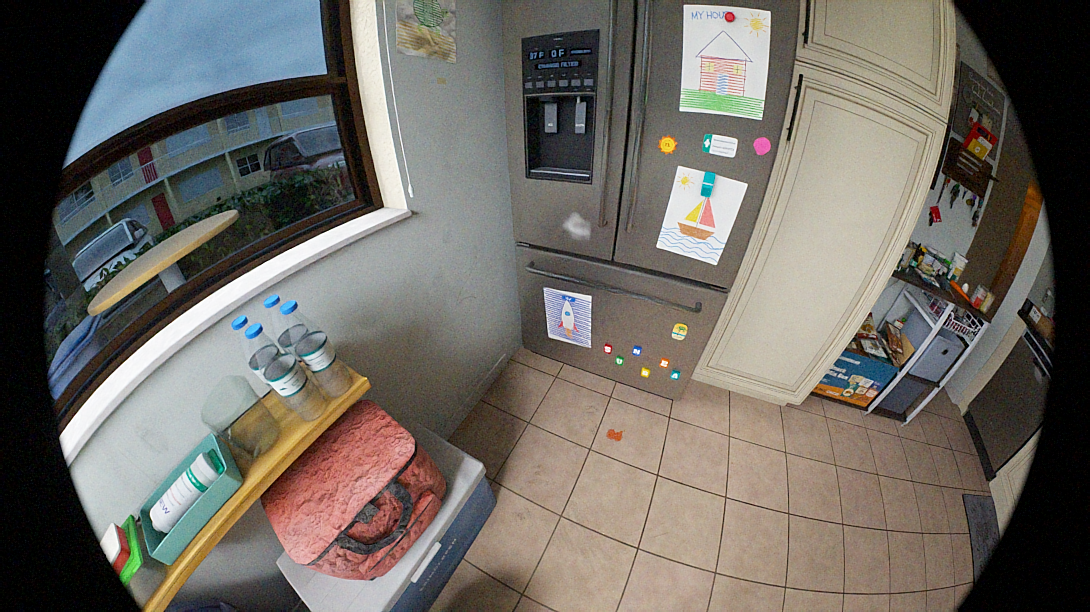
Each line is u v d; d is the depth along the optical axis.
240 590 0.323
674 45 0.532
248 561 0.372
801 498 0.843
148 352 0.235
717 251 0.781
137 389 0.199
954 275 0.684
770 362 1.056
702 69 0.538
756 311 0.979
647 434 1.177
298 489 0.400
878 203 0.568
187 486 0.224
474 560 0.778
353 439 0.507
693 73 0.553
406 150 0.642
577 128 0.812
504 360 1.478
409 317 0.821
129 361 0.209
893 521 0.606
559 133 0.881
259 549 0.411
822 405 1.197
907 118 0.386
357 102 0.556
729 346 1.116
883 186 0.534
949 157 0.527
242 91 0.324
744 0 0.389
